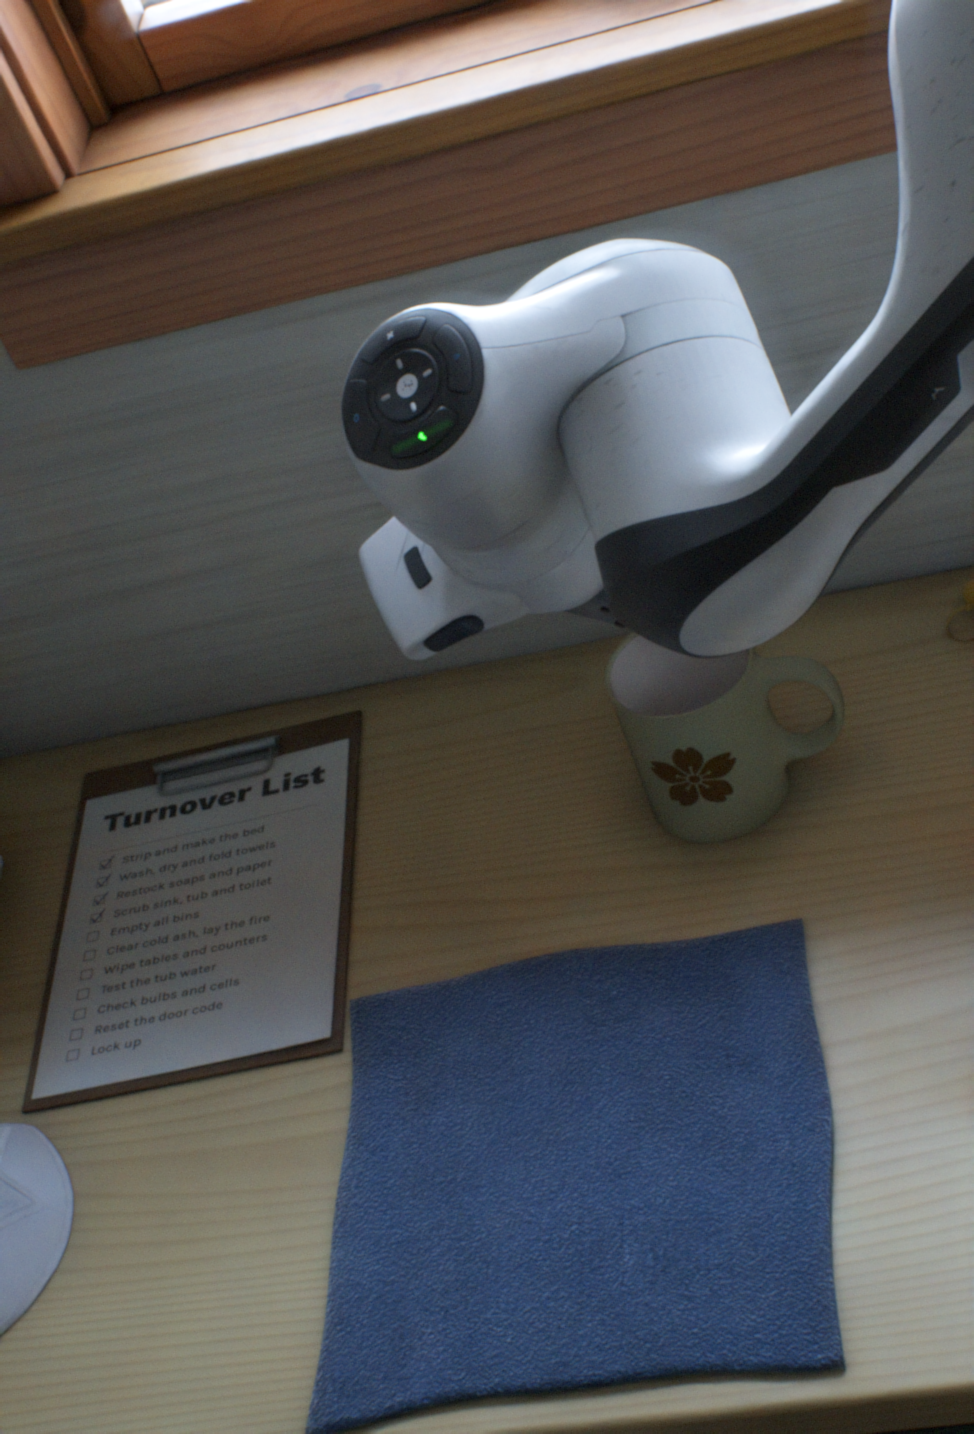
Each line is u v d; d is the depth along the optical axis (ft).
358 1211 4.017
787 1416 3.501
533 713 4.890
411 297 4.347
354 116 3.967
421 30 4.145
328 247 4.204
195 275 4.266
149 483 4.740
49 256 4.249
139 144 4.177
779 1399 3.499
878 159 4.068
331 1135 4.191
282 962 4.551
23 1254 4.142
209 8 4.168
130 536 4.857
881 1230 3.662
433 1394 3.688
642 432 2.711
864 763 4.454
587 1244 3.812
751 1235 3.719
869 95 3.912
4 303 4.337
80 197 4.089
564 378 2.754
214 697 5.231
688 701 4.547
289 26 4.176
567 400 2.813
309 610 5.002
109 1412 3.891
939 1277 3.565
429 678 5.096
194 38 4.203
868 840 4.300
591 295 2.772
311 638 5.068
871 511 2.657
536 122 3.885
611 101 3.846
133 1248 4.144
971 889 4.128
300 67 4.198
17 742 5.383
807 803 4.424
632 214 4.118
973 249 2.344
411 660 5.107
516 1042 4.196
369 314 4.382
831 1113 3.854
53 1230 4.194
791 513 2.591
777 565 2.654
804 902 4.236
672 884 4.381
